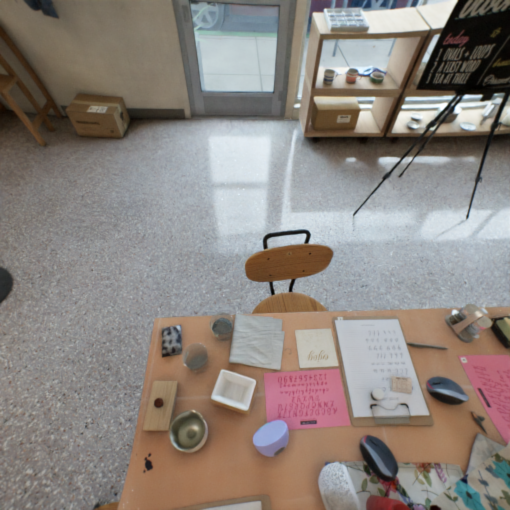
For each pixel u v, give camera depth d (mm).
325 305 1986
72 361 1721
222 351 1026
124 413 1581
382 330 1088
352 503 744
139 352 1763
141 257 2146
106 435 1526
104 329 1834
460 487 848
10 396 1627
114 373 1691
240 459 855
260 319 1095
